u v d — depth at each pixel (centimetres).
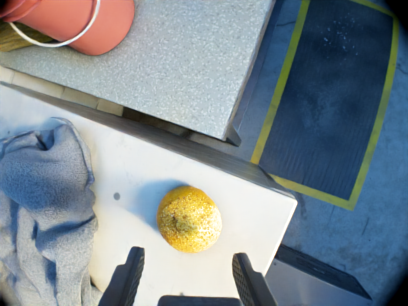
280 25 115.1
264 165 116.4
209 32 33.2
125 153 27.6
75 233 23.2
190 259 25.2
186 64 34.1
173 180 25.9
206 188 24.8
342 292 78.5
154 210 26.4
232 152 121.1
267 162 115.7
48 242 22.5
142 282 26.8
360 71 104.0
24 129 32.7
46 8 23.6
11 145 25.8
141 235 26.9
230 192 24.1
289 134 113.3
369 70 102.8
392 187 99.3
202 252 24.8
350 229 104.5
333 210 107.0
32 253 24.7
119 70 37.3
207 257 24.6
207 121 33.1
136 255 14.9
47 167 23.7
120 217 27.7
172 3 35.0
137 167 27.1
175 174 25.8
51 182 23.7
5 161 23.0
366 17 102.2
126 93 36.8
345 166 105.5
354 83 104.7
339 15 106.3
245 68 31.7
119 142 27.9
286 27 114.3
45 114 31.5
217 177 24.5
